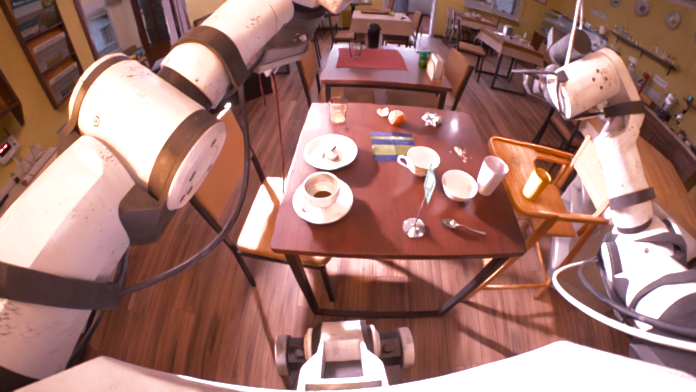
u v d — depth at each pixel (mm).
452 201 694
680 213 411
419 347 1070
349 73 1256
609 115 208
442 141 873
